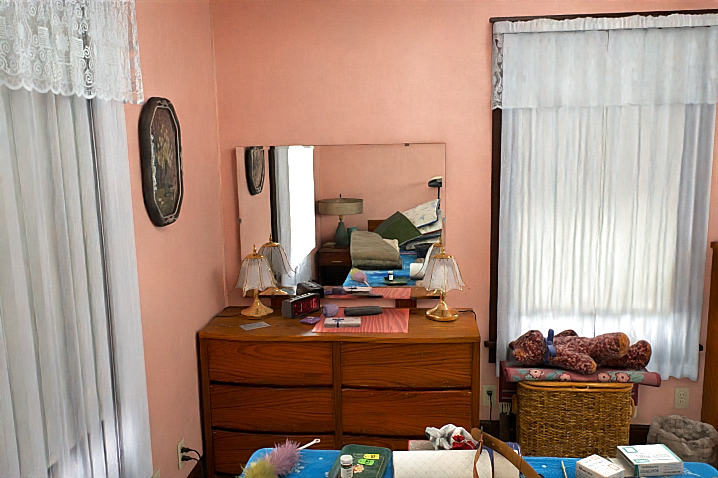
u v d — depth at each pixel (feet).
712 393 9.981
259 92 10.395
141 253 7.736
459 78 10.028
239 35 10.281
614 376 9.267
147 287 7.903
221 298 10.813
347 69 10.188
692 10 9.399
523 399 9.662
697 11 9.393
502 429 10.734
